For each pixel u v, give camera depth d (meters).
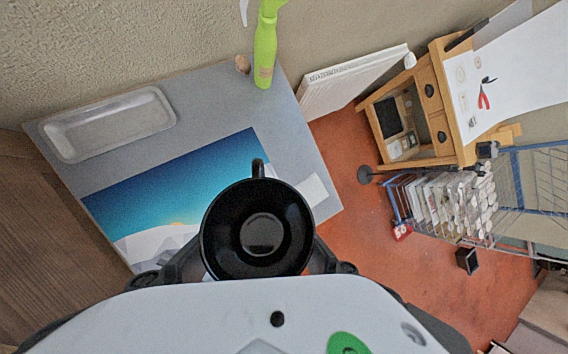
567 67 0.745
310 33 0.425
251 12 0.298
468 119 0.881
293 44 0.437
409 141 1.451
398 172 1.190
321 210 0.462
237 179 0.385
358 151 1.548
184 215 0.355
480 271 2.390
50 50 0.211
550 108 0.850
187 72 0.342
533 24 0.770
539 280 3.160
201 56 0.339
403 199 1.772
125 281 0.332
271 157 0.409
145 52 0.276
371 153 1.597
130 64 0.282
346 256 1.581
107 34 0.226
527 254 1.399
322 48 0.516
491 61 0.901
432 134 1.017
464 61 0.844
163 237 0.345
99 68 0.263
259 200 0.167
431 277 2.019
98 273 0.293
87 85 0.279
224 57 0.370
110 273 0.312
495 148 0.852
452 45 0.756
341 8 0.389
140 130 0.320
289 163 0.424
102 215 0.310
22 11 0.169
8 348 0.170
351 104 1.494
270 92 0.398
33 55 0.207
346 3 0.380
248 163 0.391
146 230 0.335
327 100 0.890
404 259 1.839
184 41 0.291
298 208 0.126
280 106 0.408
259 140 0.398
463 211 1.131
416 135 1.534
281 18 0.341
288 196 0.128
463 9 0.704
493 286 2.553
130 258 0.328
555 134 0.874
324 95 0.771
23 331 0.187
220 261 0.100
